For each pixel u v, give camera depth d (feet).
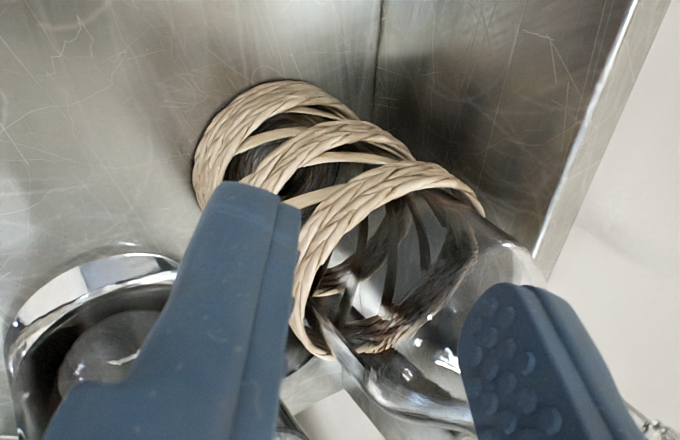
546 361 0.192
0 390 0.649
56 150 0.526
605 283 0.651
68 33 0.474
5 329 0.606
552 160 0.532
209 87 0.587
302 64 0.643
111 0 0.480
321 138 0.521
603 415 0.172
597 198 0.621
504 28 0.528
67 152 0.533
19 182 0.522
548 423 0.177
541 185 0.554
